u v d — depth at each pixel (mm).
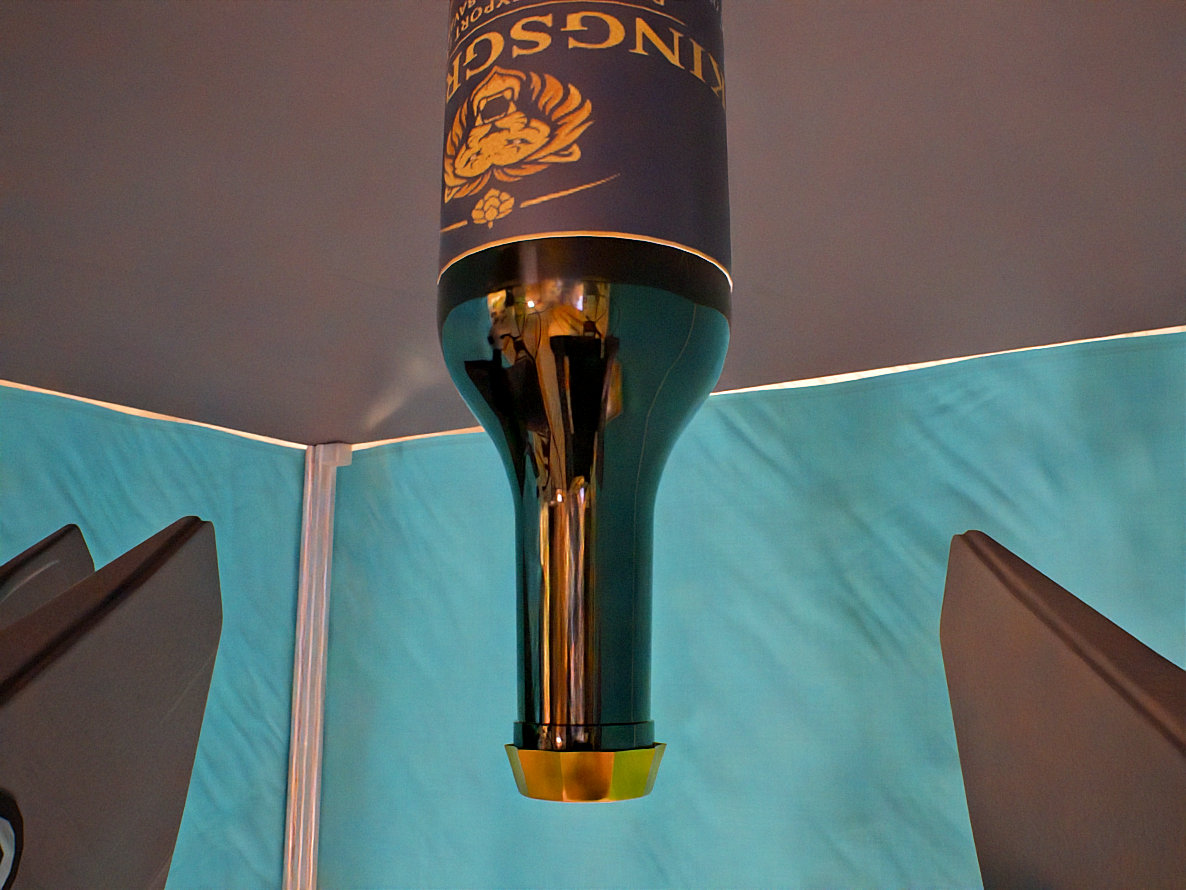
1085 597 566
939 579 615
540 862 727
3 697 65
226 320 546
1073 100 326
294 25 286
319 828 855
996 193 394
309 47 296
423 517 841
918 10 280
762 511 682
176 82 314
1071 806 75
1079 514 575
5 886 64
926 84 317
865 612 641
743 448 695
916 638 618
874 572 642
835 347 599
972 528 606
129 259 459
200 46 296
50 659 70
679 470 716
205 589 95
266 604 854
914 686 614
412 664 822
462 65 179
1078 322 552
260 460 865
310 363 631
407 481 858
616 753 160
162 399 722
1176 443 560
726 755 663
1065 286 497
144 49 297
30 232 428
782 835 640
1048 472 587
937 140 352
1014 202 402
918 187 389
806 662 655
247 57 301
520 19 171
